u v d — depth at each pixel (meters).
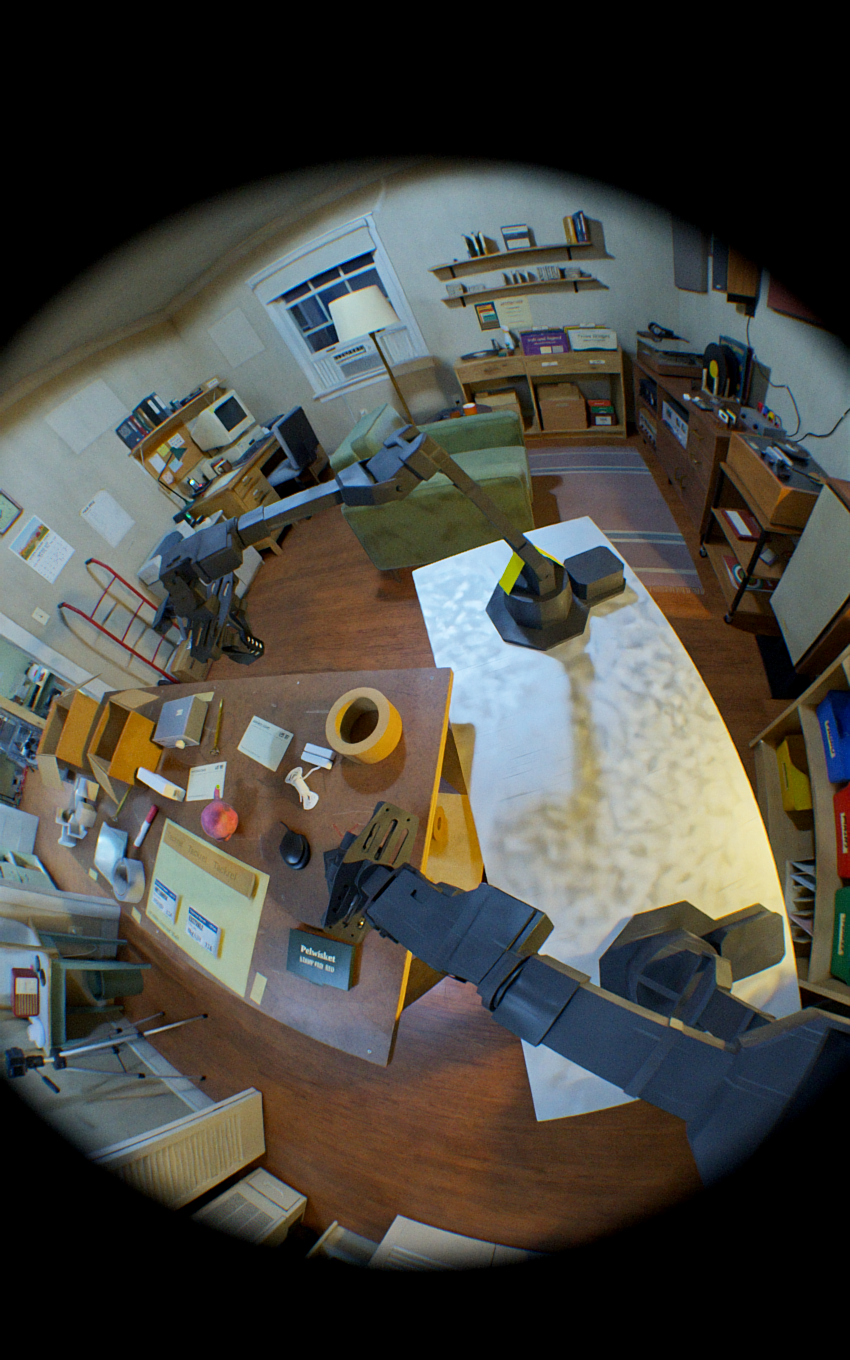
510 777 0.584
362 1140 0.796
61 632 1.474
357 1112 0.878
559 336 1.417
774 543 0.983
